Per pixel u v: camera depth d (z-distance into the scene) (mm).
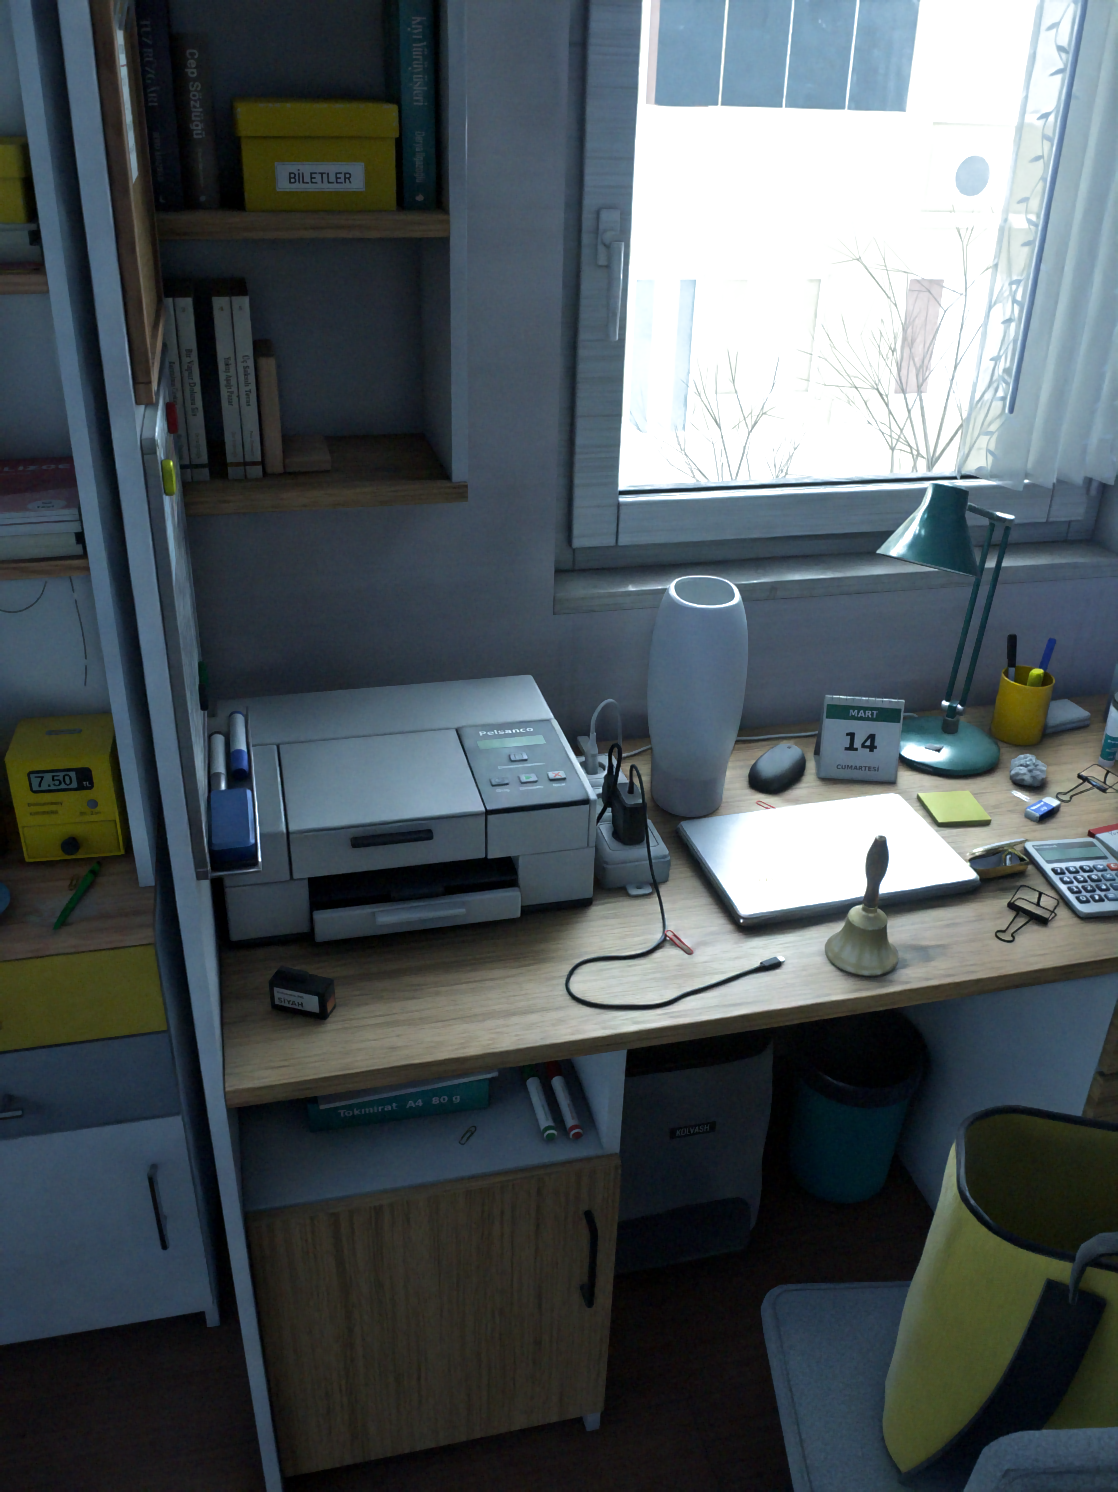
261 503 1377
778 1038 2306
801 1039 2083
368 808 1421
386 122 1256
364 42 1380
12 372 1454
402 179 1303
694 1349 1850
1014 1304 1039
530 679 1721
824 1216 2072
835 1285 1418
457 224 1293
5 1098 1540
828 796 1773
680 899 1549
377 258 1491
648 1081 1798
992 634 1996
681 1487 1666
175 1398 1754
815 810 1697
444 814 1417
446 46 1221
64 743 1554
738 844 1619
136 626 1654
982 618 1836
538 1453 1702
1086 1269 1003
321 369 1536
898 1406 1183
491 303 1570
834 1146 2030
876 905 1423
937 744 1864
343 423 1573
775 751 1809
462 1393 1596
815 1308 1382
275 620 1697
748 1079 1843
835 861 1591
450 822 1422
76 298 1284
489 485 1681
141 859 1536
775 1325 1371
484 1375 1589
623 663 1858
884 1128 2009
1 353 1441
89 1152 1621
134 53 1121
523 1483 1665
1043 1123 1145
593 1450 1708
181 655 1042
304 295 1491
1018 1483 788
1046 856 1630
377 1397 1560
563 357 1710
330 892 1440
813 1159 2070
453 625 1764
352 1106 1480
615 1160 1468
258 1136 1478
